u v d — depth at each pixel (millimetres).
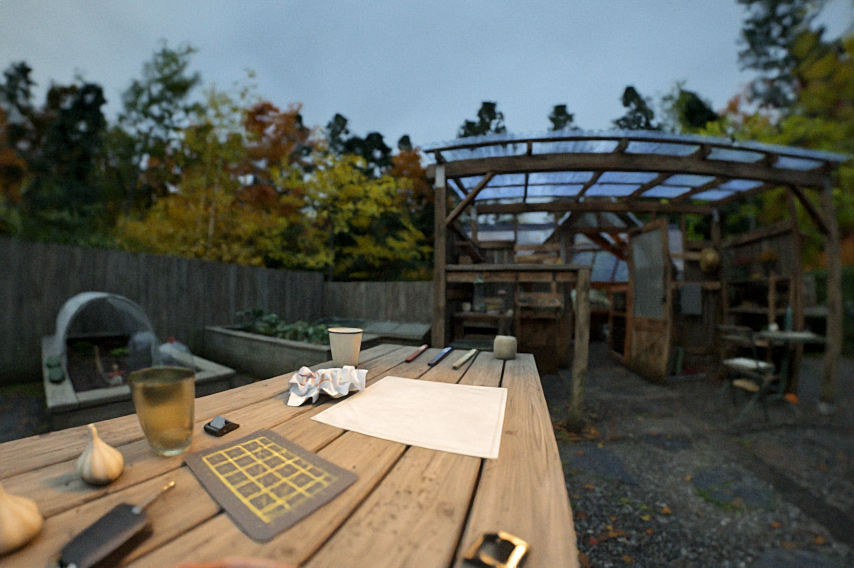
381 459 305
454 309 2934
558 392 2715
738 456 939
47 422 941
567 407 2265
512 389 569
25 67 7845
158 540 119
